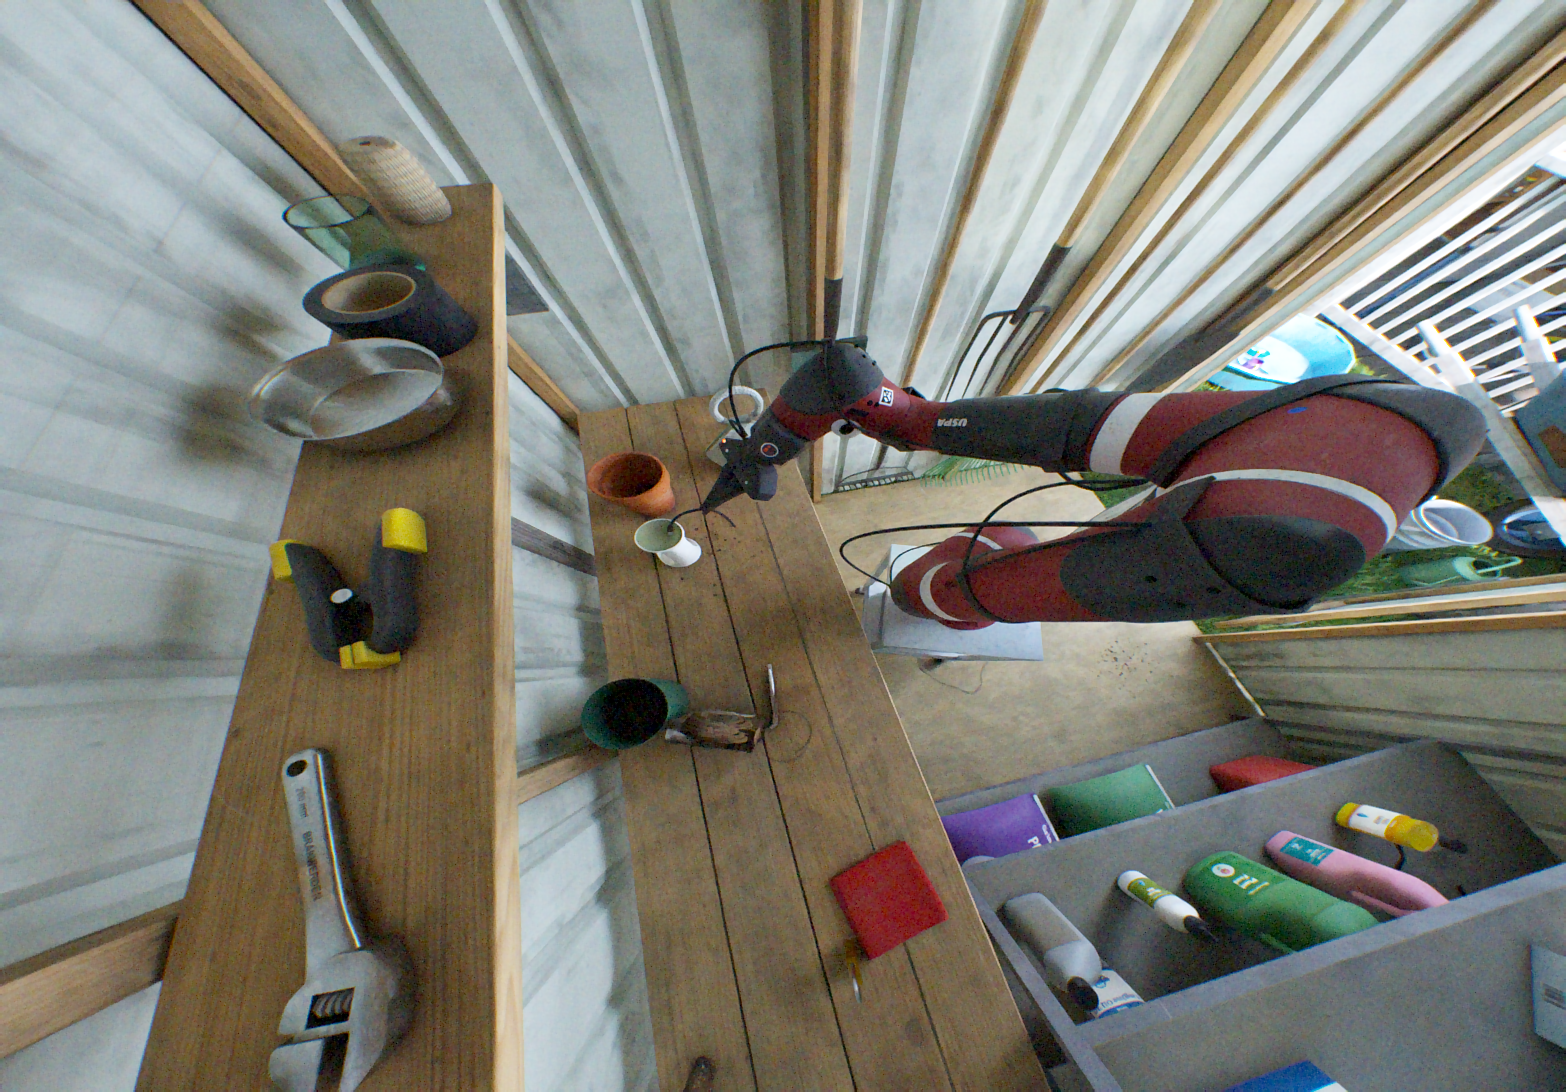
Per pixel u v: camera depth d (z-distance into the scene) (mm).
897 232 740
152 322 305
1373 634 1080
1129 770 1249
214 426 332
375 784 228
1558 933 521
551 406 937
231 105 424
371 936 200
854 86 475
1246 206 841
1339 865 766
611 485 779
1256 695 1466
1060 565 271
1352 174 830
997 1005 527
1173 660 1549
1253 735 1333
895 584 596
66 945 193
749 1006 523
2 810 194
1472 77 688
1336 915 660
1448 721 1039
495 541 298
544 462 857
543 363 855
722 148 571
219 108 410
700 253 704
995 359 1062
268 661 257
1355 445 197
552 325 776
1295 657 1309
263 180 445
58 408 249
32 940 194
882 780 637
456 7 416
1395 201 834
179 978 192
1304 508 183
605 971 535
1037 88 579
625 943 590
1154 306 1081
